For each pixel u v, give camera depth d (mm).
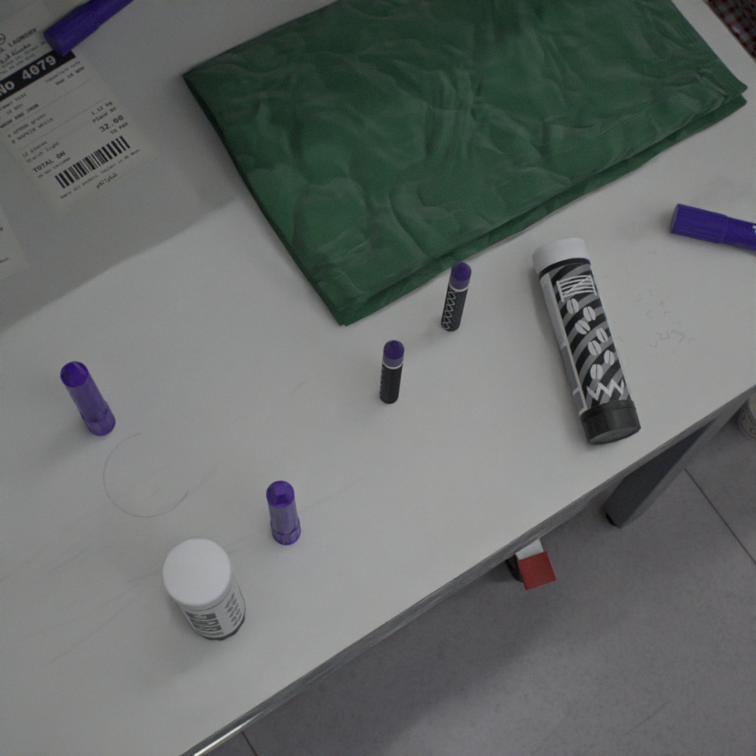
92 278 875
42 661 793
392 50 908
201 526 823
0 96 917
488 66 915
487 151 893
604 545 1592
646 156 907
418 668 1537
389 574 817
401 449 843
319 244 868
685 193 910
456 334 870
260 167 881
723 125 928
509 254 891
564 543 1591
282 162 884
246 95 891
